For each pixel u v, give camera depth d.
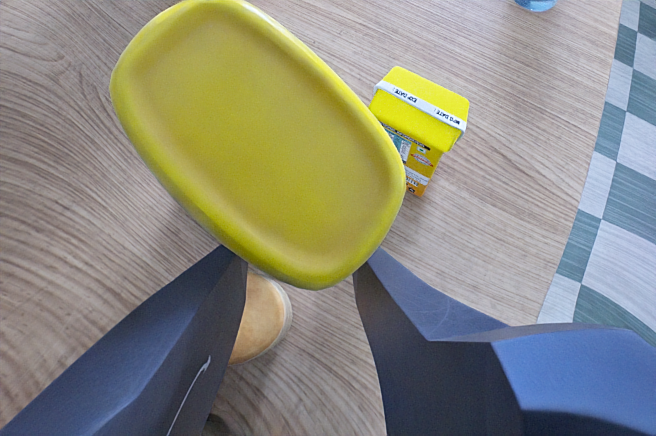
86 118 0.321
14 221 0.272
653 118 1.379
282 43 0.081
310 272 0.070
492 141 0.338
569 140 0.343
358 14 0.419
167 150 0.067
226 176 0.071
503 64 0.390
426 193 0.308
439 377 0.054
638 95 1.441
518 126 0.349
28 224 0.270
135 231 0.268
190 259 0.262
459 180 0.316
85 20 0.391
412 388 0.063
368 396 0.220
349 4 0.427
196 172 0.069
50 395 0.055
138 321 0.060
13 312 0.247
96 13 0.398
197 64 0.074
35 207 0.276
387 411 0.075
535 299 0.259
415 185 0.289
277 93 0.078
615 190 1.204
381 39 0.400
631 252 1.073
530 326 0.055
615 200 1.182
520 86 0.375
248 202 0.071
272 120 0.076
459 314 0.067
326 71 0.083
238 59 0.077
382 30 0.407
